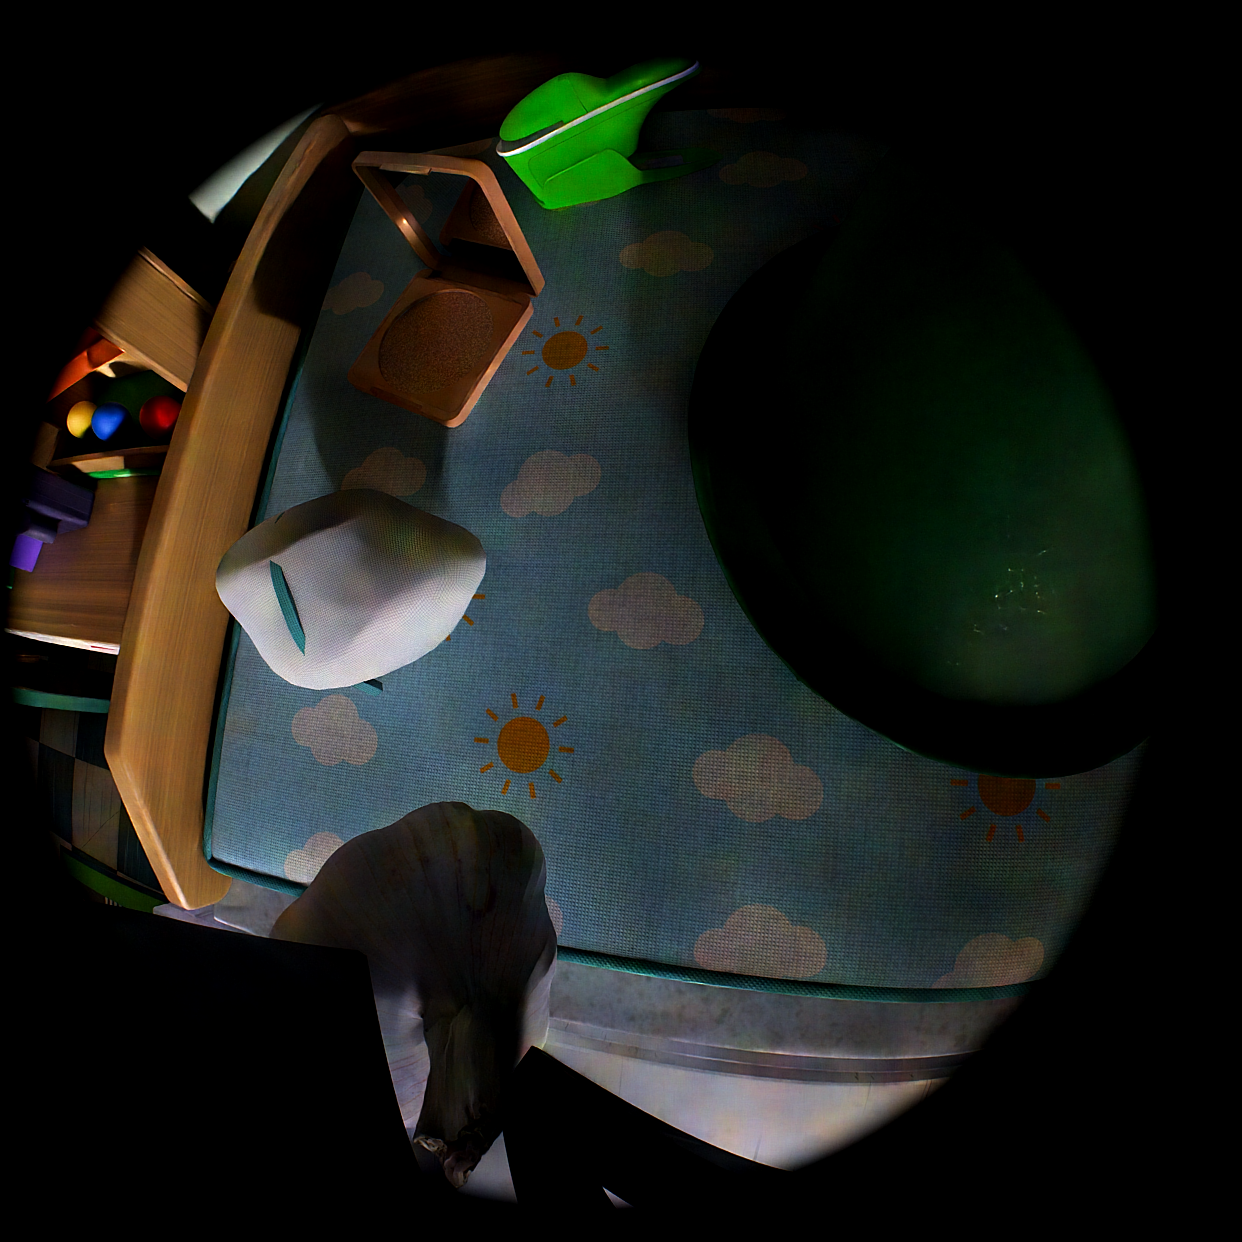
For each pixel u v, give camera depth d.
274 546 0.158
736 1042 0.192
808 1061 0.297
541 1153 0.058
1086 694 0.157
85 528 0.448
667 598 0.200
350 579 0.155
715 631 0.194
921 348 0.116
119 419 0.414
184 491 0.218
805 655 0.179
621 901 0.183
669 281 0.230
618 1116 0.056
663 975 0.175
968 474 0.119
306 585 0.156
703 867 0.179
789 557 0.183
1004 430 0.109
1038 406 0.102
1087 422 0.097
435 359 0.241
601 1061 0.298
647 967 0.177
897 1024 0.180
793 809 0.176
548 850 0.192
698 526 0.203
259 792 0.222
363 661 0.161
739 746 0.184
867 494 0.143
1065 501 0.108
